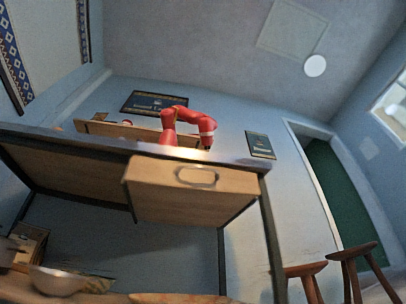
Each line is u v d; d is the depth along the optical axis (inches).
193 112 37.58
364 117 72.80
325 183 95.12
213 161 22.53
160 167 20.58
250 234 38.03
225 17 58.19
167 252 31.35
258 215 42.20
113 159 20.69
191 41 66.67
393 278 32.40
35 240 21.05
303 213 45.47
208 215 27.31
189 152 22.54
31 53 29.48
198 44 67.79
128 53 69.44
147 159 20.92
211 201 22.91
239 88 85.38
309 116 97.03
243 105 82.03
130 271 26.89
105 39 62.86
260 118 77.17
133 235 32.01
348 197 76.48
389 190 54.87
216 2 53.36
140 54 70.34
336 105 89.68
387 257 46.70
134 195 21.91
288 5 51.73
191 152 22.62
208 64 75.44
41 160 23.00
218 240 34.29
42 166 24.40
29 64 30.15
